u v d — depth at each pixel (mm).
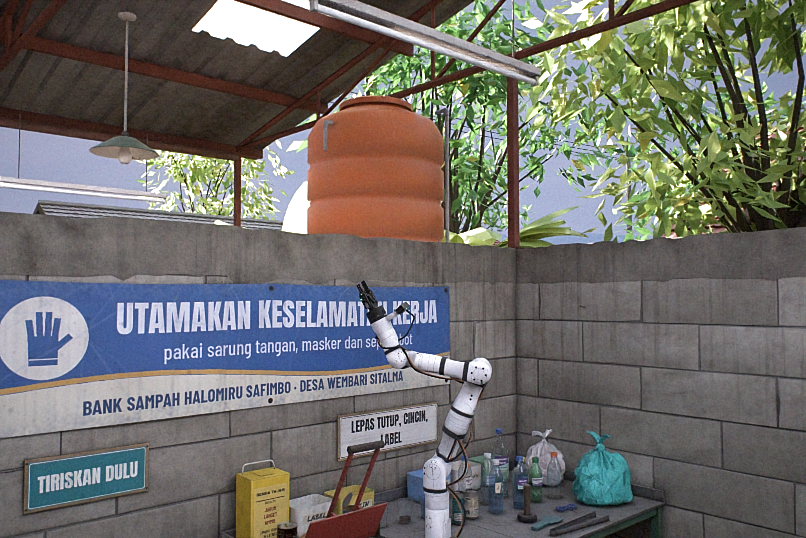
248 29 4791
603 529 2831
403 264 3324
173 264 2551
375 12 2431
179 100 5674
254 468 2747
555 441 3671
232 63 5252
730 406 2995
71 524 2289
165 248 2532
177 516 2529
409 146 3726
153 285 2487
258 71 5406
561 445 3641
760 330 2912
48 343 2248
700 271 3111
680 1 3277
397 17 2502
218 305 2655
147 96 5581
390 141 3686
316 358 2957
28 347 2207
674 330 3195
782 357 2844
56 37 4574
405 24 2527
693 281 3134
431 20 4570
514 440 3845
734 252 2999
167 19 4542
